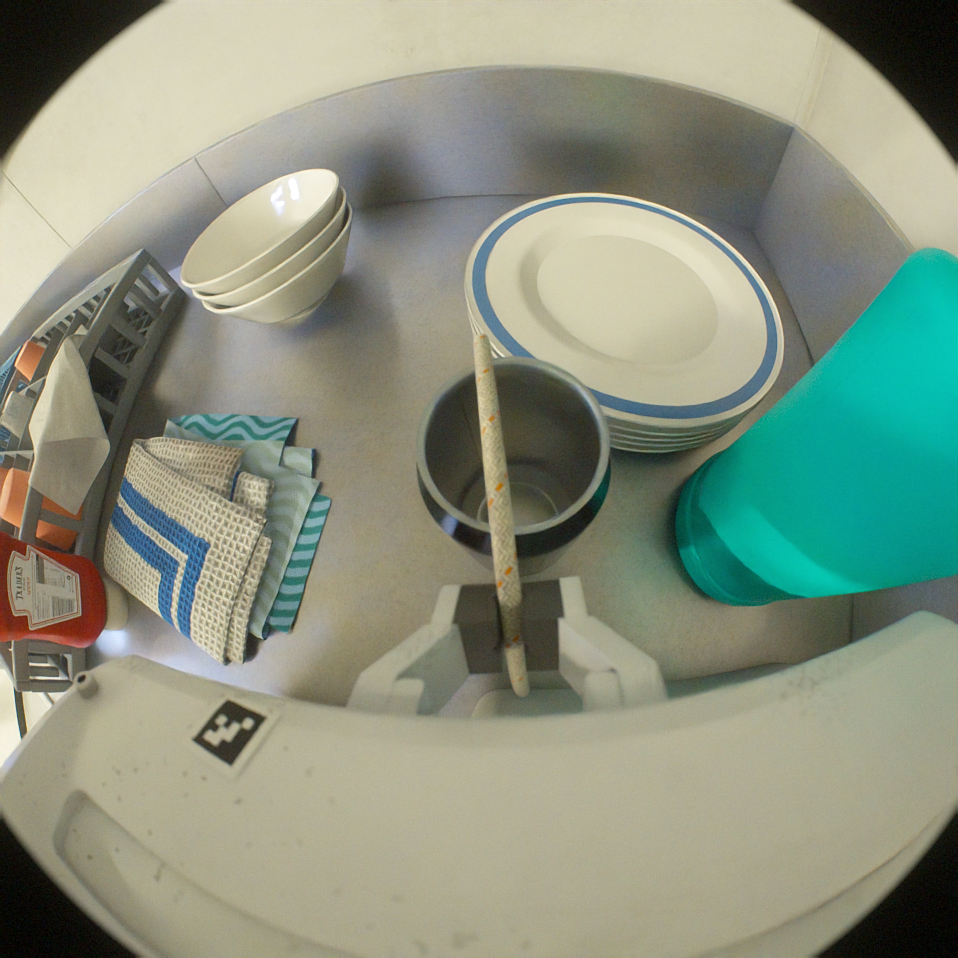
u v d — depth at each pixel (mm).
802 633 175
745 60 108
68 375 205
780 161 185
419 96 209
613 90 182
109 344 328
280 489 239
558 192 308
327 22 124
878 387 54
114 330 330
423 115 230
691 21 93
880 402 54
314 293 257
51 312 383
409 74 196
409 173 297
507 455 211
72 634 162
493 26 144
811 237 188
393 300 286
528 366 118
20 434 292
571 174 283
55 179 146
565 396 136
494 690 187
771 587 128
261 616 212
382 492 236
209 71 135
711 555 163
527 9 123
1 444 290
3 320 345
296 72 173
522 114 224
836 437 73
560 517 101
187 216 303
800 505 93
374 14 125
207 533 213
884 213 97
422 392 254
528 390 144
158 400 299
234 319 313
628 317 209
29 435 266
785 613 181
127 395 294
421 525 227
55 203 184
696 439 194
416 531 226
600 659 65
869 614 151
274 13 96
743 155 200
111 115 119
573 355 195
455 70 184
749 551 130
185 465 241
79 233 264
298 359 280
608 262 225
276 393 272
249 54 134
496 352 206
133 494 234
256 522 223
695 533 176
